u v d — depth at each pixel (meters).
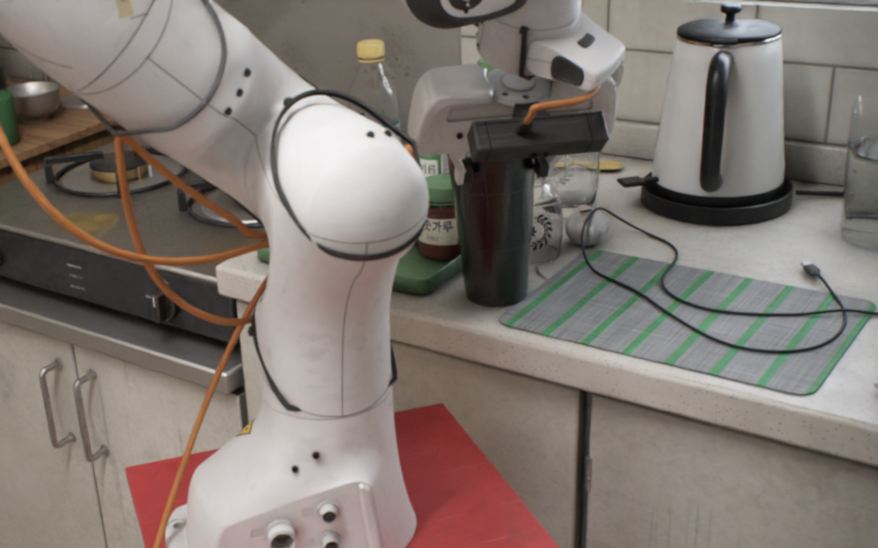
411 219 0.831
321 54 1.960
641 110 1.654
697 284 1.282
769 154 1.415
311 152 0.831
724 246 1.373
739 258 1.339
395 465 1.018
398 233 0.829
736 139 1.399
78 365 1.731
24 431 1.894
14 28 0.777
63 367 1.757
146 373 1.638
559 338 1.194
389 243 0.830
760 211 1.421
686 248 1.376
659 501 1.193
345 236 0.819
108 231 1.684
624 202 1.525
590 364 1.158
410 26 1.834
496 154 1.079
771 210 1.427
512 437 1.279
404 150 0.838
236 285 1.428
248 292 1.419
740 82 1.378
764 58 1.374
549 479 1.269
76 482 1.856
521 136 1.074
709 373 1.105
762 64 1.375
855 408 1.033
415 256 1.411
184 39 0.798
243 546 0.987
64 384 1.773
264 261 1.429
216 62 0.813
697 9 1.553
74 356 1.734
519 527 1.043
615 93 1.134
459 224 1.254
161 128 0.820
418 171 0.835
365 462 0.980
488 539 1.031
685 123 1.422
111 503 1.817
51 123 2.126
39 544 2.002
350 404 0.957
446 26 1.014
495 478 1.115
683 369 1.119
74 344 1.718
